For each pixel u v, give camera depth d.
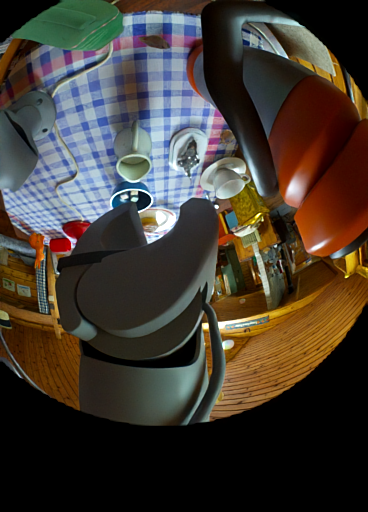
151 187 0.424
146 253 0.071
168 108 0.240
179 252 0.069
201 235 0.076
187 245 0.072
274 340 0.837
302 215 0.067
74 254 0.076
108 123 0.244
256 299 3.575
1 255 1.156
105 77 0.168
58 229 0.538
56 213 0.443
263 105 0.073
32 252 1.488
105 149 0.291
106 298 0.051
